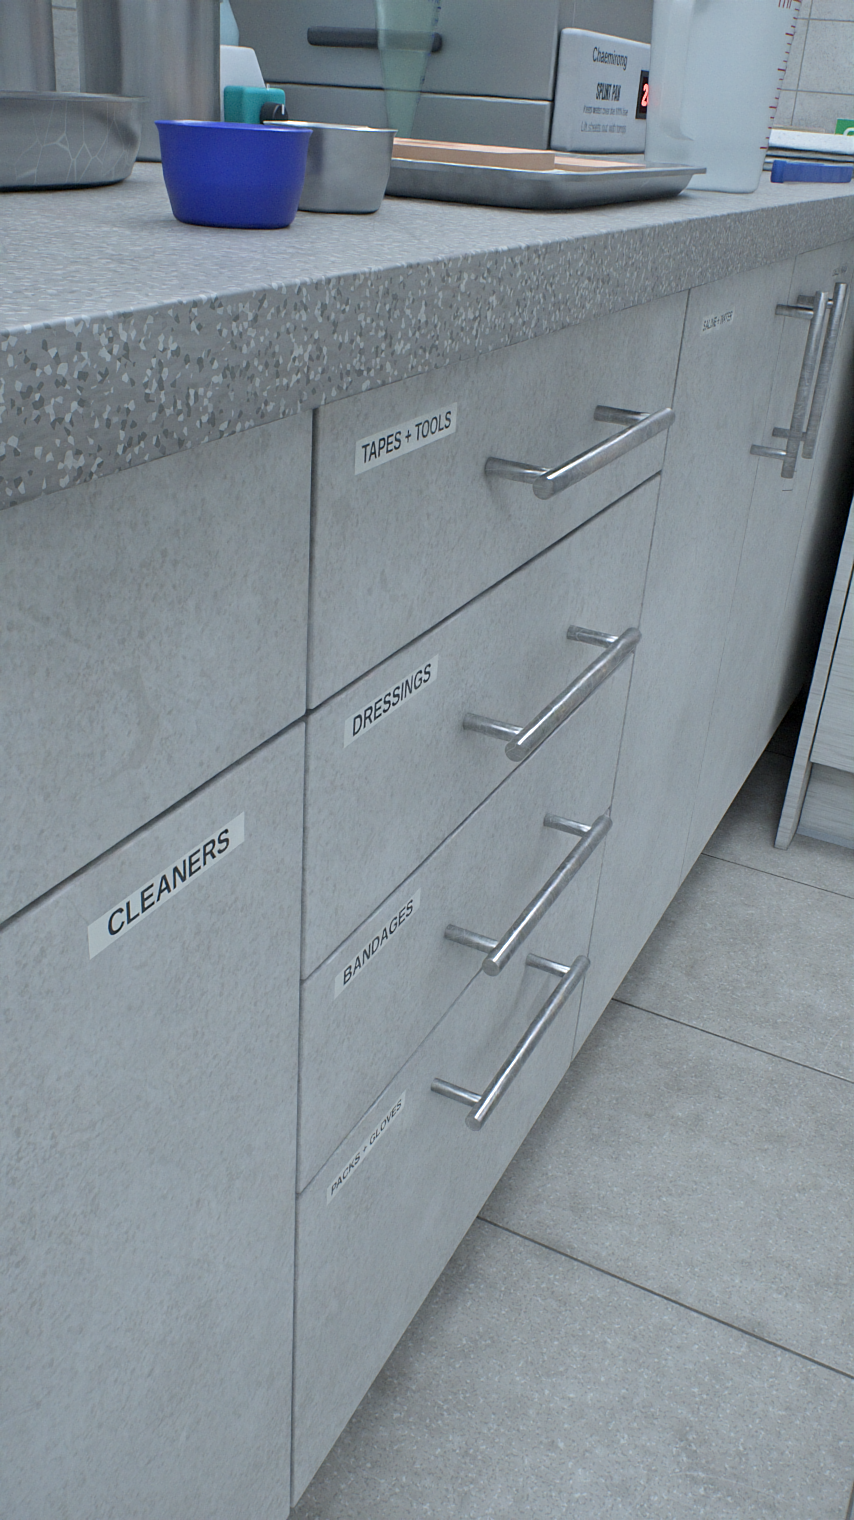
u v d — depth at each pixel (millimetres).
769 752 2165
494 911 850
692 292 883
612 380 777
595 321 722
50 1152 447
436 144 742
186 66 829
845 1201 1272
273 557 476
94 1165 477
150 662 424
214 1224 586
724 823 1939
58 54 1047
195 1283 584
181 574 426
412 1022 761
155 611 419
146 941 468
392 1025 731
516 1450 1013
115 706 413
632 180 760
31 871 396
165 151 481
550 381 684
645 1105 1380
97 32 816
